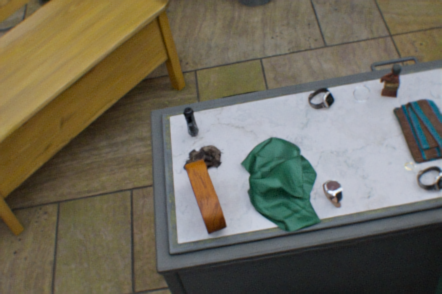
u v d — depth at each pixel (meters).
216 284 1.654
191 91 2.723
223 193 1.647
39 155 2.282
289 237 1.557
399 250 1.627
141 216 2.341
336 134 1.718
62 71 2.213
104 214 2.372
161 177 1.737
